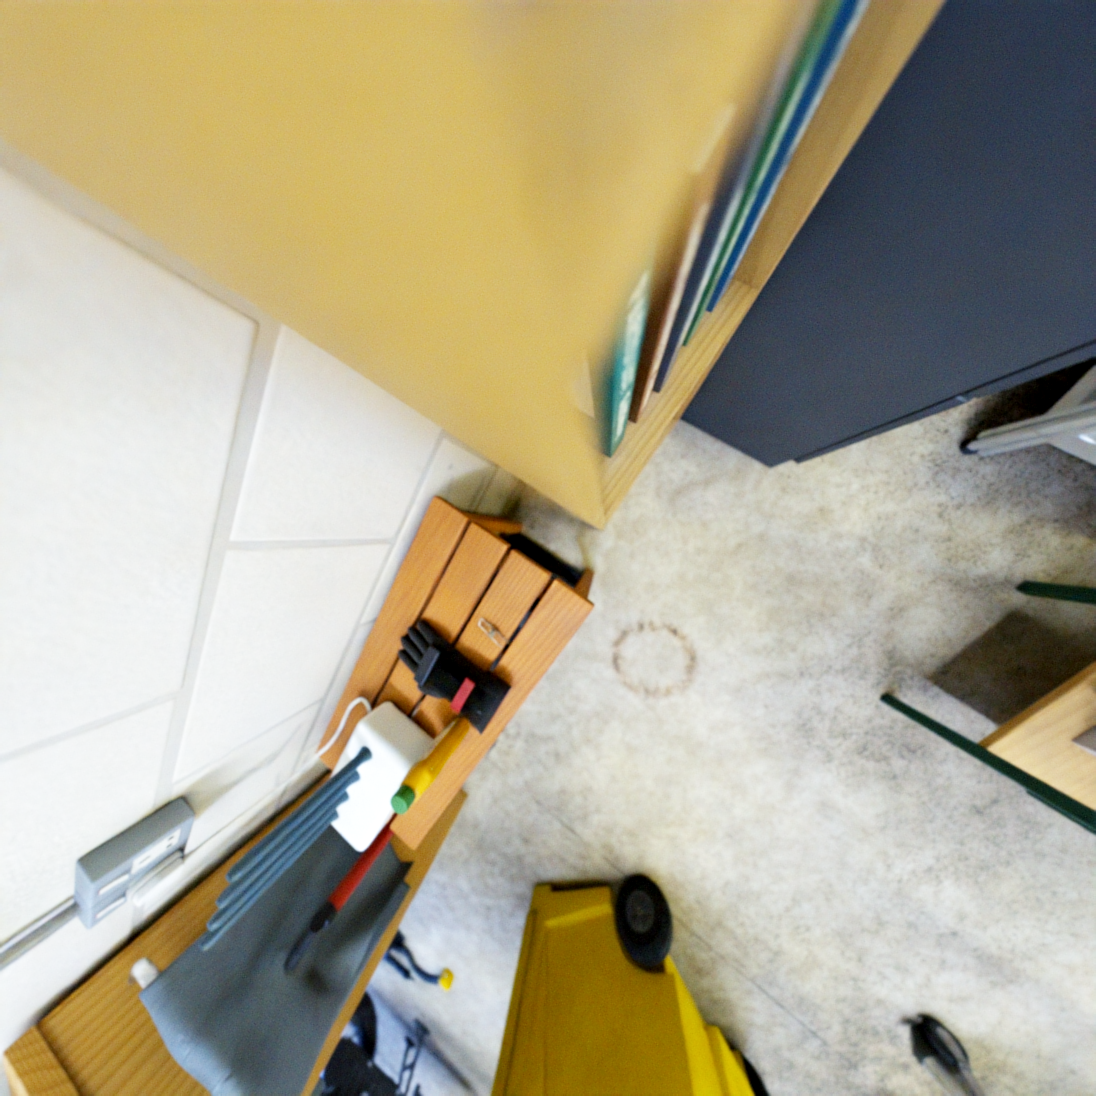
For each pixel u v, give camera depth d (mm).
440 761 411
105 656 230
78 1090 368
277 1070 410
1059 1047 669
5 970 313
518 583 430
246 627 328
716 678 776
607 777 913
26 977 343
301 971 493
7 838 243
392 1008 1469
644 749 864
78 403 155
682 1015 650
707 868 860
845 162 217
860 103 168
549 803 992
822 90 160
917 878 706
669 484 742
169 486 205
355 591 462
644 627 812
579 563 840
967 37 155
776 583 704
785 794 767
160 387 176
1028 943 659
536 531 864
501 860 1095
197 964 448
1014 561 578
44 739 228
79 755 256
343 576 418
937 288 249
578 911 911
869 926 753
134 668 253
